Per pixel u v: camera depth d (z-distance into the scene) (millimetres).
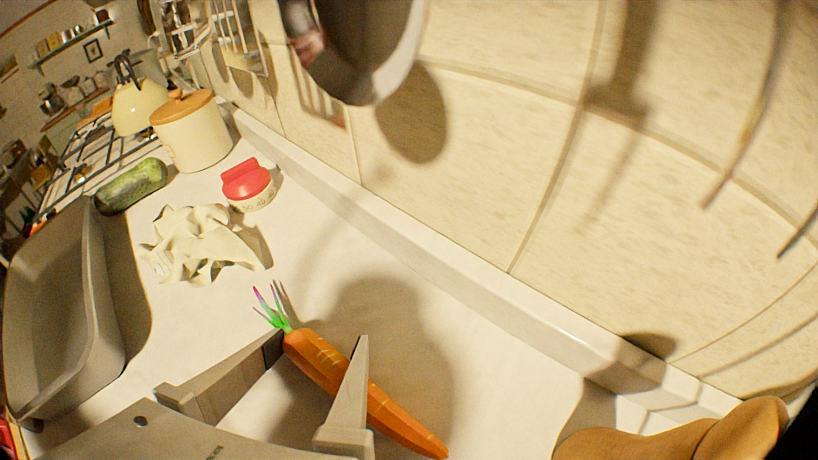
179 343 177
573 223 121
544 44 88
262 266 230
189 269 220
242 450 52
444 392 152
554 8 76
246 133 410
